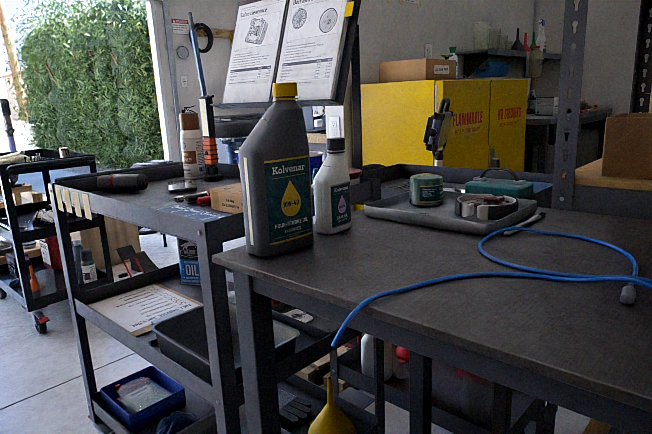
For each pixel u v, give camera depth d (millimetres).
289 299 653
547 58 3631
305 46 1076
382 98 2198
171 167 1535
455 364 489
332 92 1009
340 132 2344
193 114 1471
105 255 2561
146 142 7209
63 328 2432
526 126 2761
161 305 1356
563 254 654
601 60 3529
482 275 586
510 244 706
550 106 2904
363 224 851
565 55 883
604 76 3536
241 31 1246
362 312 529
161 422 1321
